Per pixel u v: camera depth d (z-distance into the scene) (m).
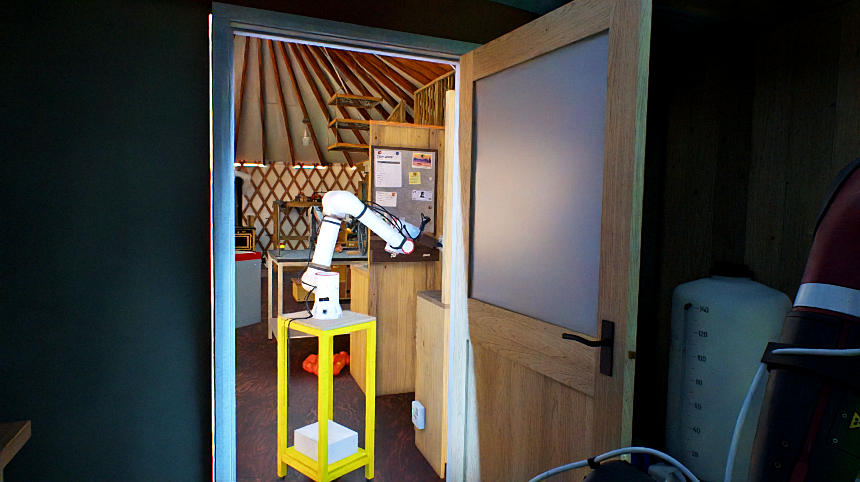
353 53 7.476
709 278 2.486
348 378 4.152
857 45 2.208
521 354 1.775
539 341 1.688
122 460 1.822
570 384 1.560
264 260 10.838
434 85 7.038
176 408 1.855
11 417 1.746
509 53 1.816
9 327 1.726
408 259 3.686
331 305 2.502
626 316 1.367
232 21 1.787
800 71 2.429
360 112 9.004
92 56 1.718
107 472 1.814
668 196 3.166
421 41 2.044
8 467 1.754
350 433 2.579
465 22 2.132
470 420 2.107
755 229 2.641
